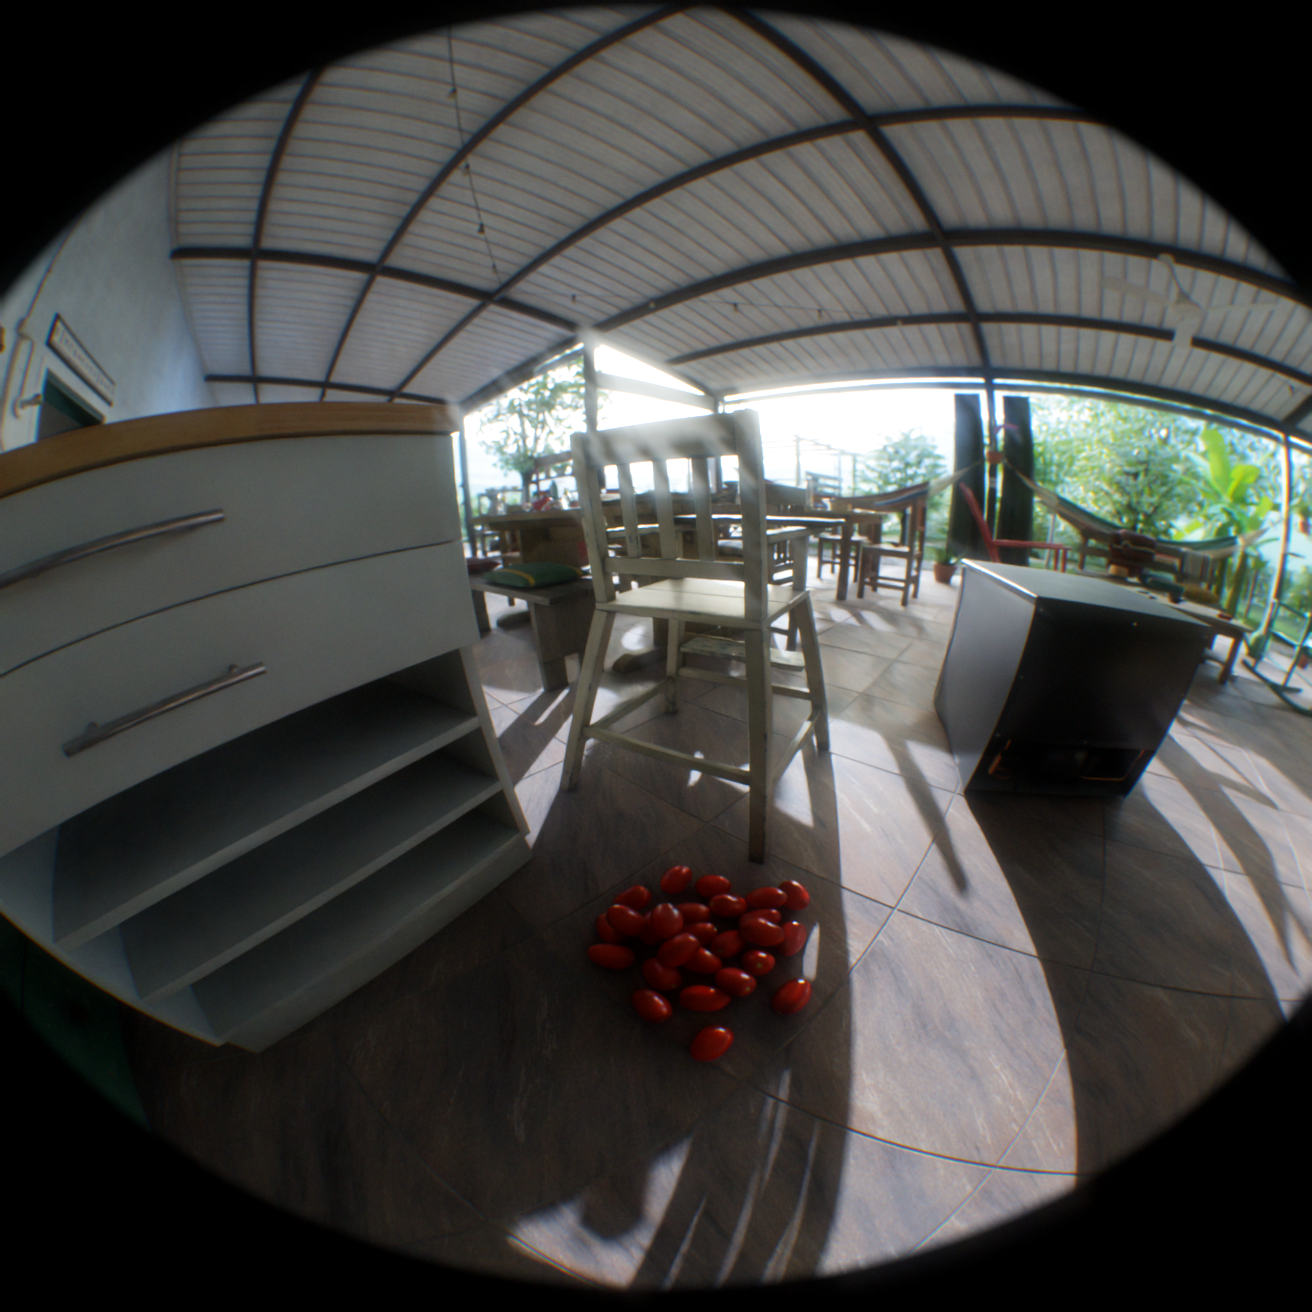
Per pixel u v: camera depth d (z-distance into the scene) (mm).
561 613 1513
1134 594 718
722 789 998
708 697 1499
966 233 973
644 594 885
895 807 865
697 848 805
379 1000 386
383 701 630
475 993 444
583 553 4761
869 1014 377
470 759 666
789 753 858
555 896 678
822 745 1128
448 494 445
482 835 687
